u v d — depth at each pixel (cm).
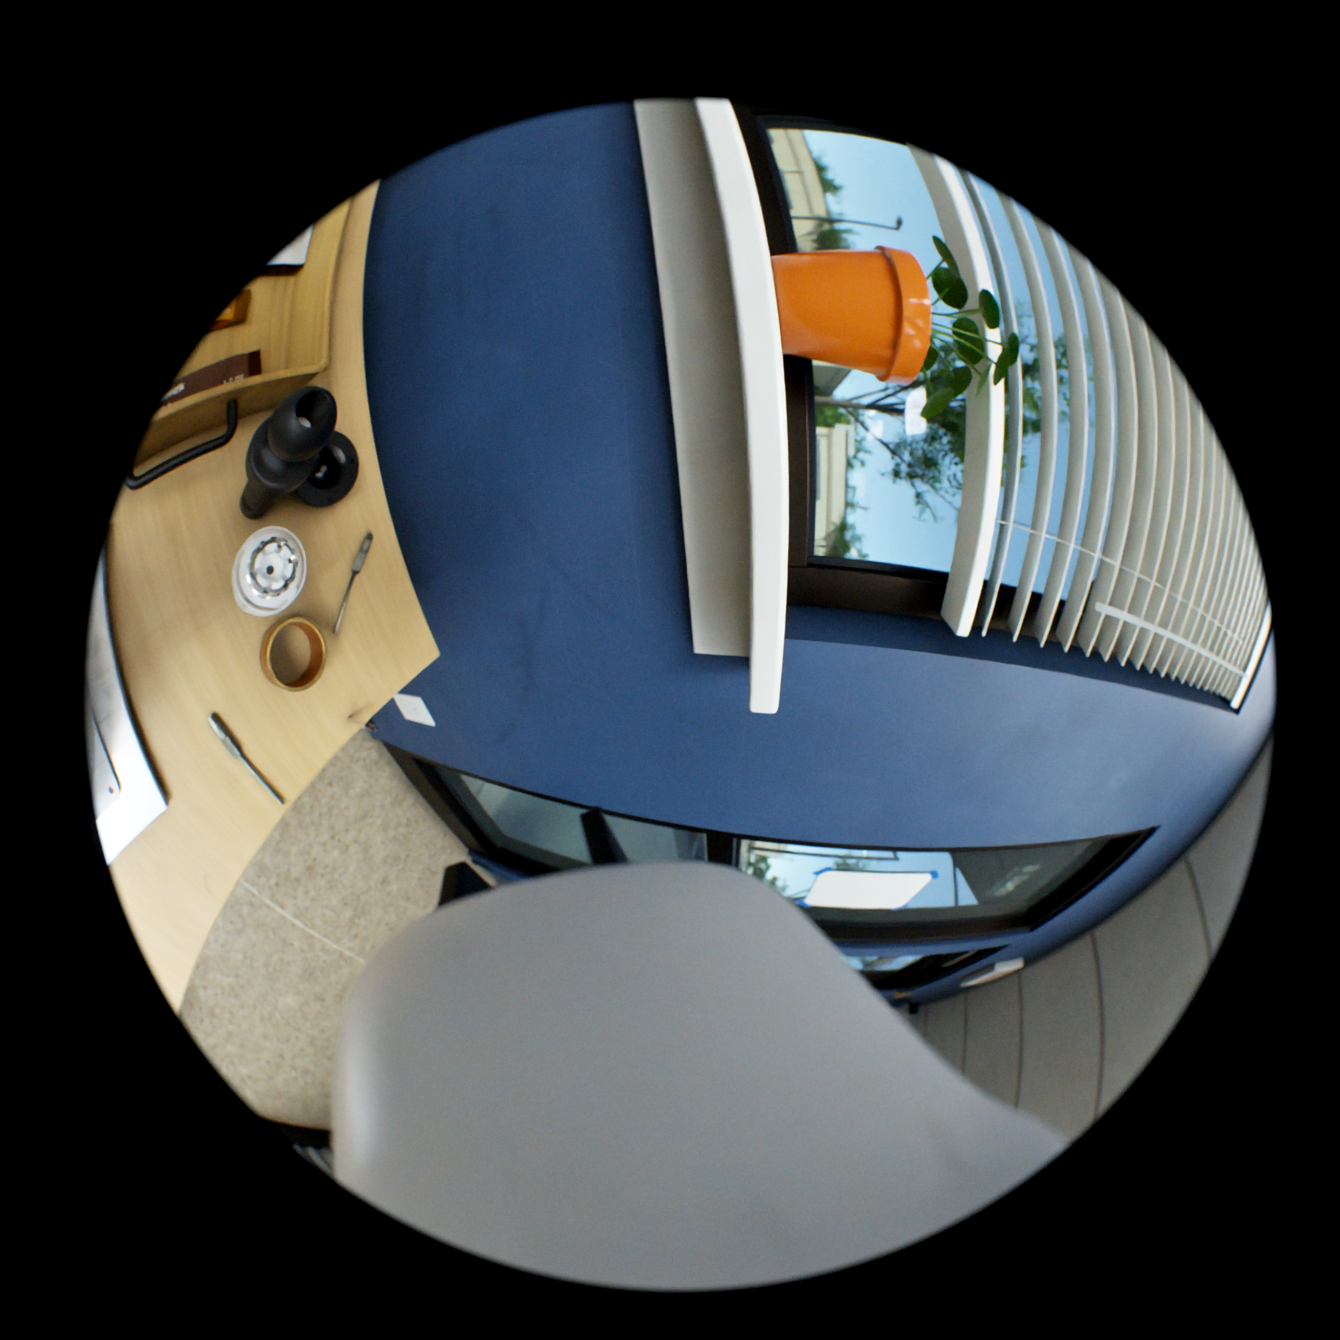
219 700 10.0
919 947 76.0
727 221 7.3
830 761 39.3
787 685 34.8
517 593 36.3
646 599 33.1
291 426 5.7
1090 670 23.1
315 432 7.0
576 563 32.4
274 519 12.1
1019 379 11.9
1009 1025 77.9
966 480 22.2
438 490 30.0
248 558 8.7
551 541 31.5
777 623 23.2
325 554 17.6
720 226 9.8
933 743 33.8
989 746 31.6
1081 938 63.0
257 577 9.1
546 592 35.3
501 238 10.8
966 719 30.7
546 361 20.3
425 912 93.1
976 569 23.7
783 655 32.9
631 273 14.3
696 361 18.1
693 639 32.9
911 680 30.4
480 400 23.1
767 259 9.0
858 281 8.9
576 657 39.7
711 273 13.0
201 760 8.2
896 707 32.6
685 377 19.1
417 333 17.6
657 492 26.6
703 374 18.7
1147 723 19.8
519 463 27.0
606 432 24.0
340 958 54.2
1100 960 45.1
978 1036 95.5
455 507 31.1
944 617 30.5
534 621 38.1
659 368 19.9
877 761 37.5
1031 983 81.1
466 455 27.1
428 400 23.2
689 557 28.1
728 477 23.3
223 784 9.9
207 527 6.6
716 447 22.1
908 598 32.8
